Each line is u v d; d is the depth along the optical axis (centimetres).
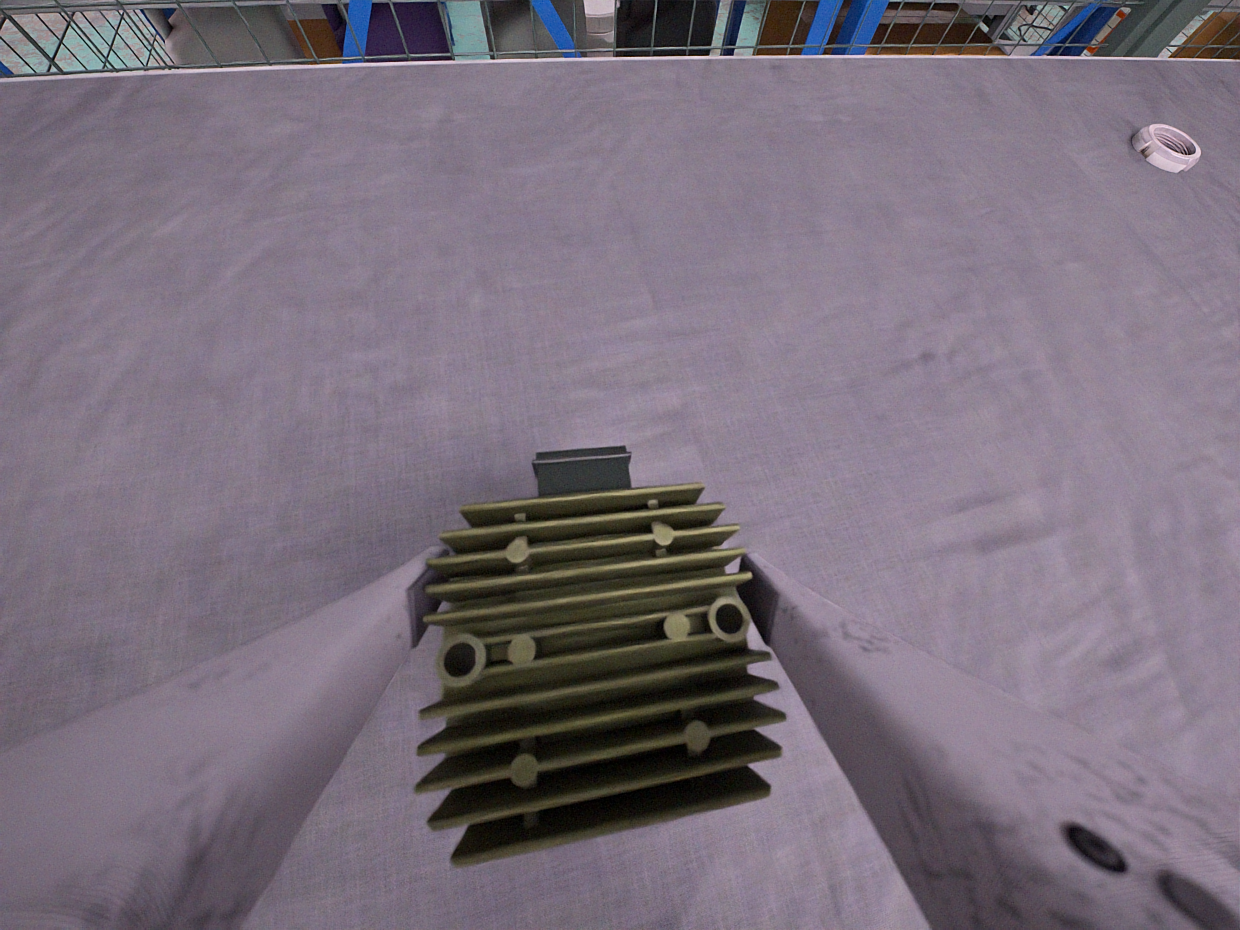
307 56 101.5
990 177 35.2
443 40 65.4
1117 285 31.7
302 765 5.0
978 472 24.4
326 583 19.0
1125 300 31.2
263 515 19.8
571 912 15.6
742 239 29.6
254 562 19.0
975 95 40.0
